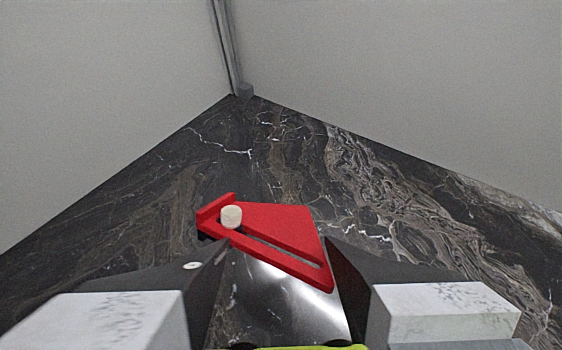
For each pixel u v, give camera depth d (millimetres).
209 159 488
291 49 471
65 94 334
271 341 284
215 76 578
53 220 394
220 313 304
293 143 519
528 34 269
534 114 321
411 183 444
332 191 432
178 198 423
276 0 413
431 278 69
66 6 294
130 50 382
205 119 578
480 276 333
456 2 284
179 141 525
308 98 543
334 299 314
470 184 442
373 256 88
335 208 408
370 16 347
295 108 595
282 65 515
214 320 299
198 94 557
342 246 102
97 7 321
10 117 296
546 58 275
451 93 361
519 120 336
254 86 625
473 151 409
